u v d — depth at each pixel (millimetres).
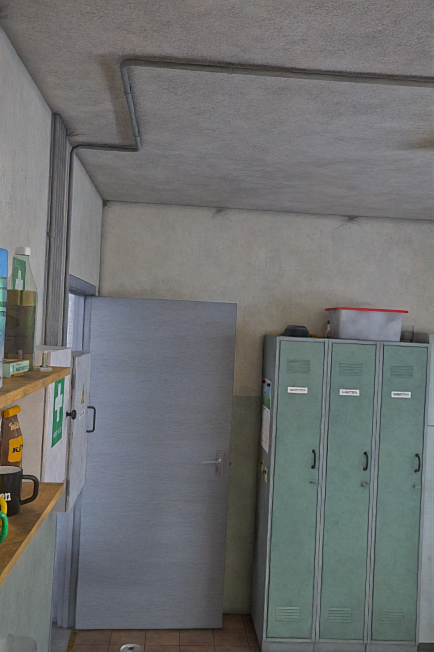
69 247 2691
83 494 3734
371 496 3592
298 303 4066
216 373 3811
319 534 3576
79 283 3158
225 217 4020
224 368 3816
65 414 2069
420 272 4120
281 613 3559
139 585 3774
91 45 1747
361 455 3586
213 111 2219
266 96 2054
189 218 4012
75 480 2362
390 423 3597
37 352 1776
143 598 3777
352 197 3527
